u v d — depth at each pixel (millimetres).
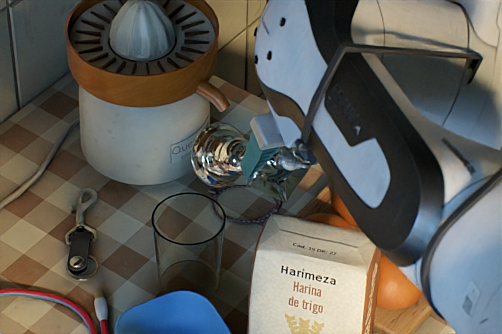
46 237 1485
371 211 741
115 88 1436
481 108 868
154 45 1460
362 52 798
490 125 875
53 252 1469
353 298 1247
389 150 735
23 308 1413
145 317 1372
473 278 690
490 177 706
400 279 1398
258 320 1297
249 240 1489
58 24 1629
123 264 1459
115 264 1459
